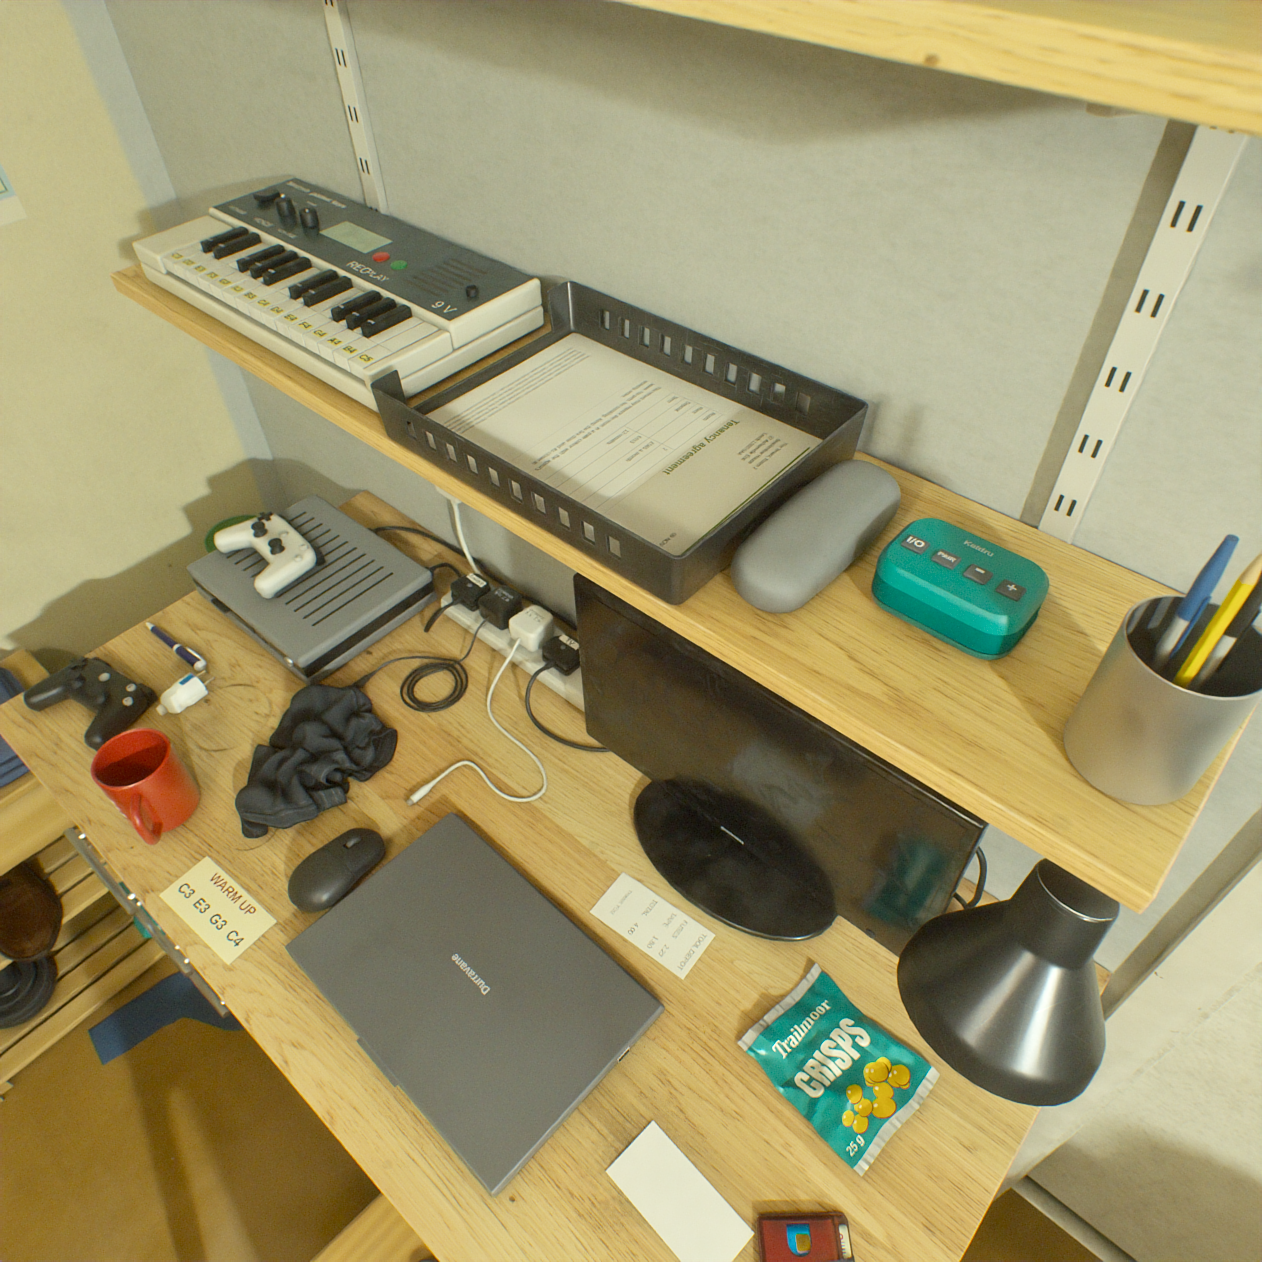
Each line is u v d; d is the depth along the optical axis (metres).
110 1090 1.547
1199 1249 1.223
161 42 1.118
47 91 1.155
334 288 0.839
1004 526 0.671
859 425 0.697
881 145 0.600
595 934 0.945
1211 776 0.521
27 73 1.131
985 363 0.637
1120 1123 1.180
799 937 0.929
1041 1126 1.146
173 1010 1.632
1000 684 0.569
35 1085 1.554
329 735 1.080
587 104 0.740
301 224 0.927
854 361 0.708
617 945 0.937
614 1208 0.778
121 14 1.144
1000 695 0.563
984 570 0.576
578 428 0.753
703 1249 0.755
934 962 0.599
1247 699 0.439
